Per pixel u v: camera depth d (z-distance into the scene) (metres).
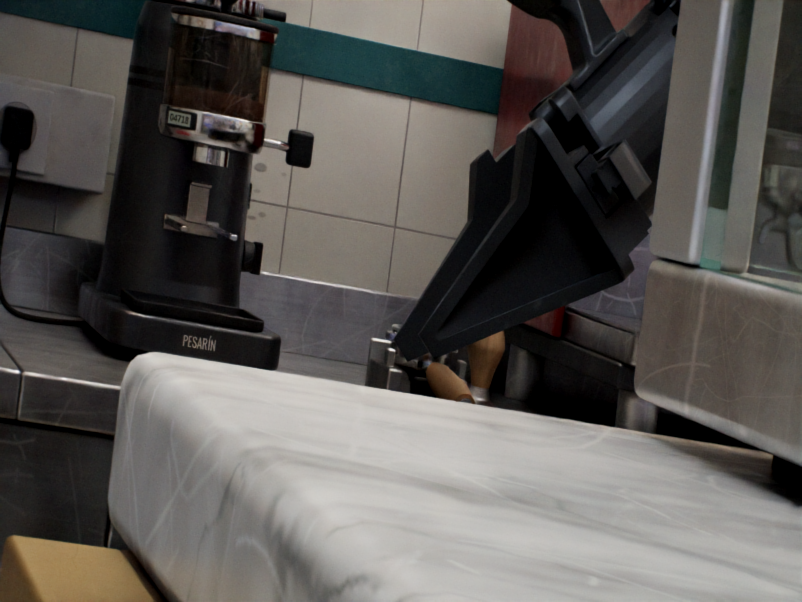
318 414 0.517
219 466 0.460
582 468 0.515
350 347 2.915
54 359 2.337
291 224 2.894
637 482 0.509
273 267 2.891
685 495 0.503
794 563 0.434
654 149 0.910
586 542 0.409
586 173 0.856
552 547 0.395
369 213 2.923
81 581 0.503
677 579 0.388
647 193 0.915
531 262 0.881
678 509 0.478
